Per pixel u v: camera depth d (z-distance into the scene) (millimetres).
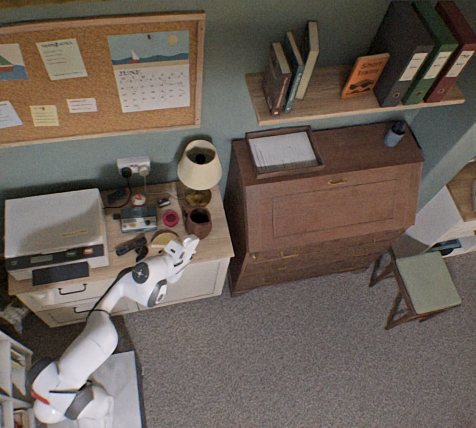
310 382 2612
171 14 1418
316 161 2090
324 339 2744
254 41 1616
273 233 2121
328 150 2138
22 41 1378
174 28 1473
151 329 2647
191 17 1440
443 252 3019
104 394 1599
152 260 1461
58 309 2271
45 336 2556
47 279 1923
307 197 2098
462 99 1826
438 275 2521
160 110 1809
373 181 2158
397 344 2784
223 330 2694
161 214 2202
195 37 1525
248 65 1715
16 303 2367
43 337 2552
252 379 2581
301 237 2175
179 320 2692
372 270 3009
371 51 1754
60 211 1965
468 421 2600
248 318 2748
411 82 1639
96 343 1306
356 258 2673
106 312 1410
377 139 2208
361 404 2586
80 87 1607
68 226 1936
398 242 3020
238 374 2585
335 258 2577
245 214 2070
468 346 2831
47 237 1901
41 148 1870
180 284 2388
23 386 2362
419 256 2566
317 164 2081
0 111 1614
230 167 2254
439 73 1672
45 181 2083
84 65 1523
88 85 1607
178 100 1779
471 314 2941
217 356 2618
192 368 2570
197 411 2465
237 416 2477
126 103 1730
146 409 2439
